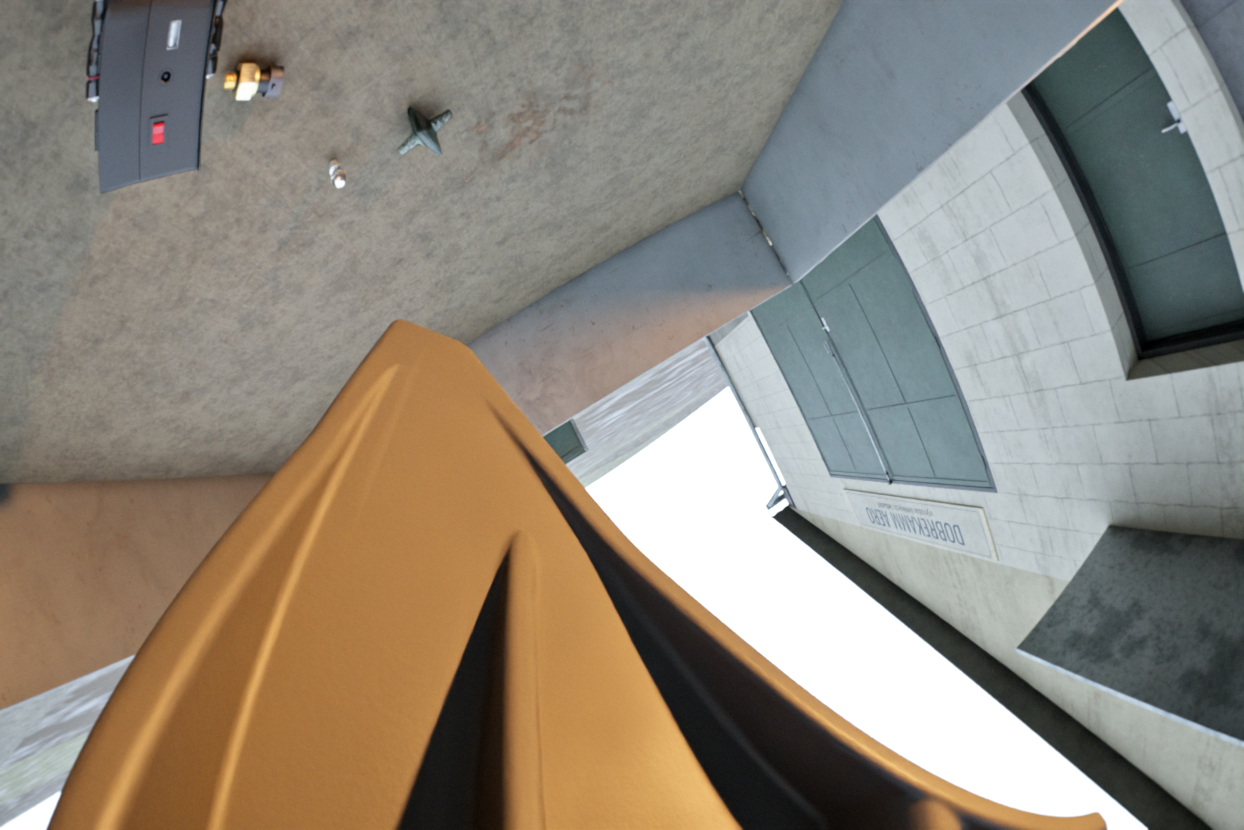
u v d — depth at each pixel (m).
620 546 0.051
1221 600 0.899
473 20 0.362
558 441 2.942
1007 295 2.346
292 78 0.294
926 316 3.198
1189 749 1.199
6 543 0.256
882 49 0.572
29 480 0.330
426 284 0.799
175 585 0.609
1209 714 0.635
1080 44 1.231
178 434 0.613
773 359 6.399
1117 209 1.530
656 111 0.691
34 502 0.335
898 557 5.304
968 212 2.352
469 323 1.086
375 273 0.665
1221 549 1.057
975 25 0.399
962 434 3.342
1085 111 1.436
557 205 0.819
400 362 0.057
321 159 0.403
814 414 5.961
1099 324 1.730
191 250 0.363
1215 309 1.078
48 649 0.278
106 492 0.512
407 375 0.057
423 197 0.578
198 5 0.116
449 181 0.582
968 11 0.394
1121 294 1.655
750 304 1.246
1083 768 2.248
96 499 0.482
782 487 8.391
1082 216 1.688
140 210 0.270
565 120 0.600
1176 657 0.991
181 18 0.113
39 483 0.356
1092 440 2.031
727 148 0.956
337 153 0.412
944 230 2.625
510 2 0.364
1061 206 1.679
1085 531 2.267
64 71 0.110
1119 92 1.164
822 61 0.708
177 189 0.290
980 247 2.393
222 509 0.836
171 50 0.120
